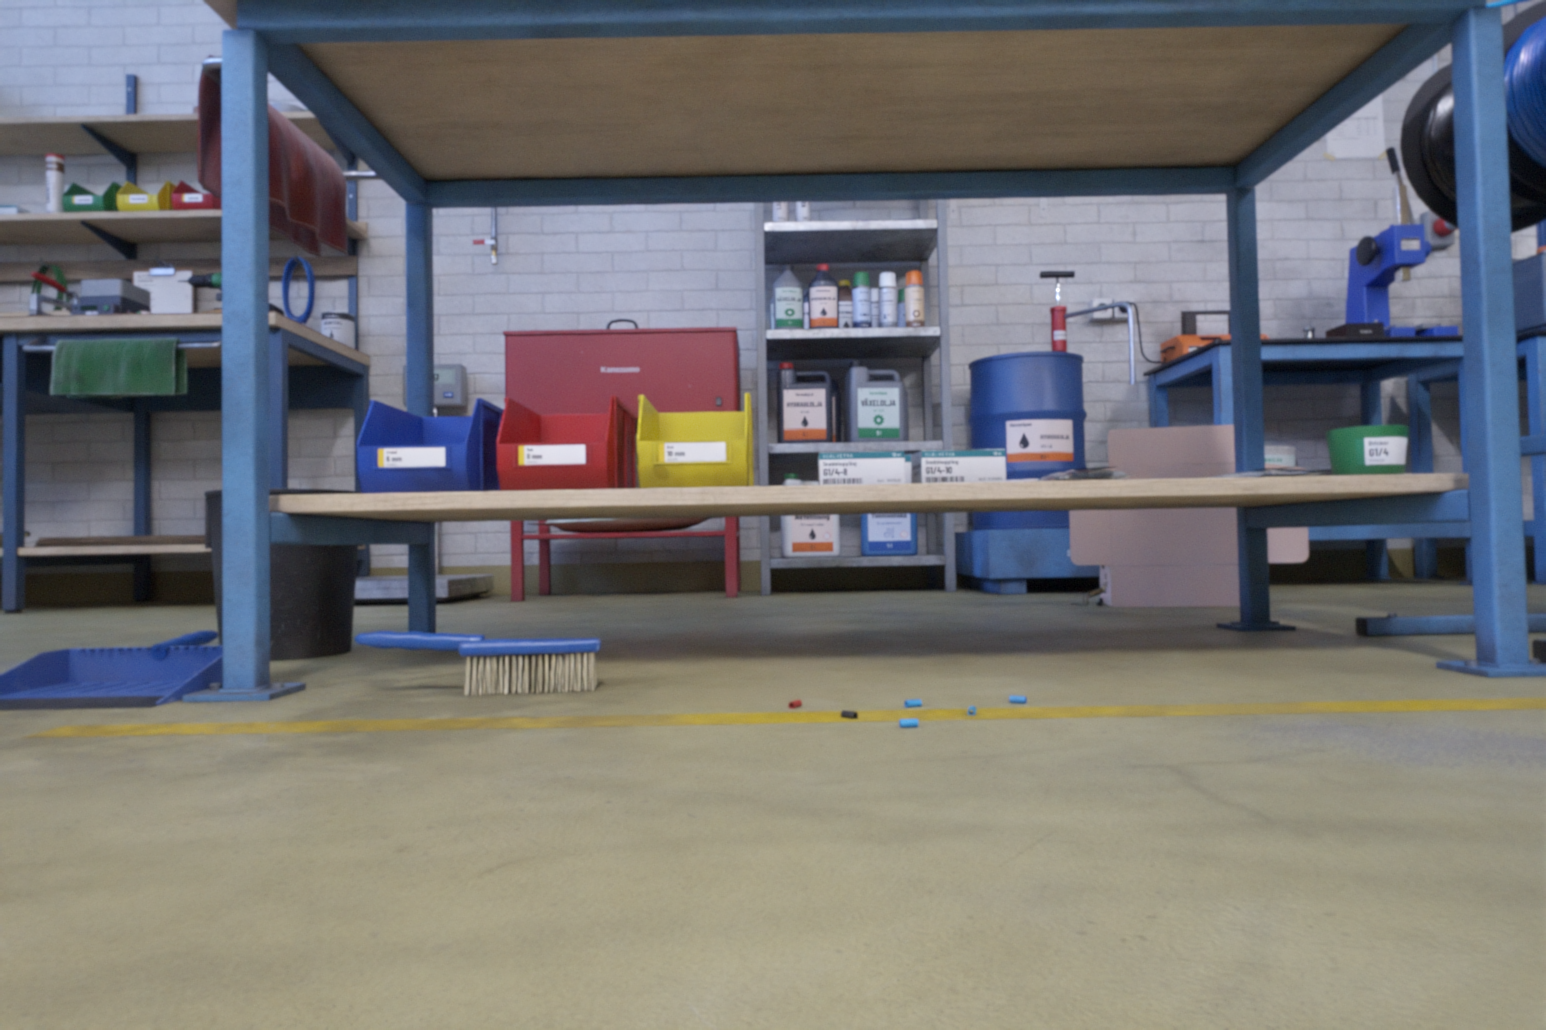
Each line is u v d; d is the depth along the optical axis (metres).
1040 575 3.032
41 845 0.580
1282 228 3.724
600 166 1.743
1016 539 3.035
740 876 0.503
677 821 0.606
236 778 0.744
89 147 3.646
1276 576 3.680
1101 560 2.415
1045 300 3.714
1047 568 3.033
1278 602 2.465
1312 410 3.702
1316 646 1.485
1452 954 0.395
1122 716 0.931
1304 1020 0.343
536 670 1.176
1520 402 3.704
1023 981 0.378
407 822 0.615
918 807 0.627
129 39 3.741
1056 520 3.232
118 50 3.739
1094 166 1.786
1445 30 1.240
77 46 3.740
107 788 0.720
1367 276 3.402
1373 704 0.970
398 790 0.698
